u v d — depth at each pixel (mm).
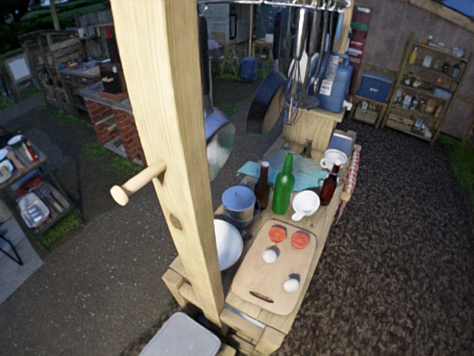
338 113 1171
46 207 1571
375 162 2610
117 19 169
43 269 1425
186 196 280
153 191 2166
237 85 4442
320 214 940
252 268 736
